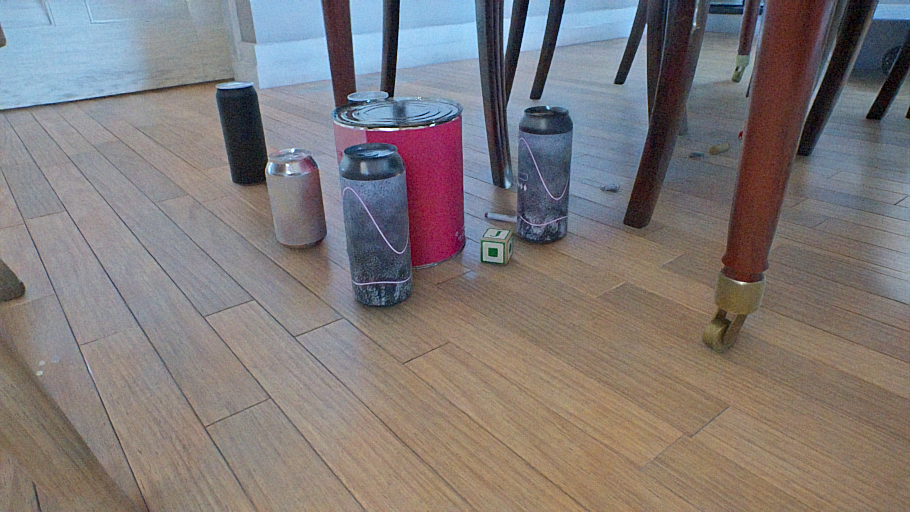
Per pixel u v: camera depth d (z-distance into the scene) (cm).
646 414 48.3
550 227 76.5
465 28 232.4
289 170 73.6
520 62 224.5
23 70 167.4
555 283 68.6
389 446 46.0
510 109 151.8
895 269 69.2
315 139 130.5
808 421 47.1
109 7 176.9
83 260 78.1
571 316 62.1
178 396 52.2
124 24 180.4
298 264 75.0
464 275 71.0
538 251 76.3
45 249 81.6
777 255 73.3
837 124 128.9
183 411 50.4
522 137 73.0
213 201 96.9
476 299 65.8
